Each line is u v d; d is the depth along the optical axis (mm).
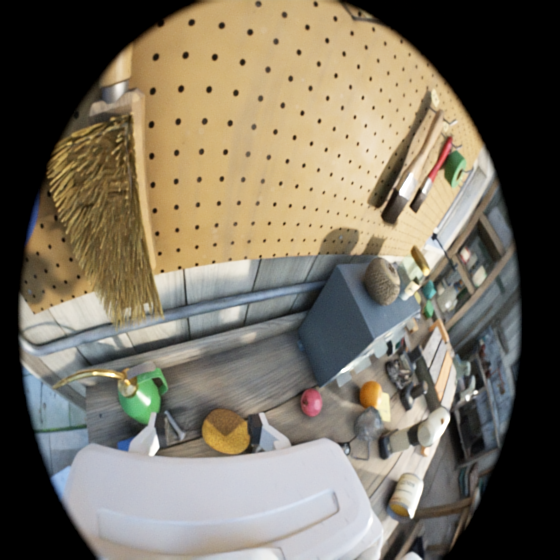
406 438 371
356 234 349
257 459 111
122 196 83
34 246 78
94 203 73
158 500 68
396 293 316
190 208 184
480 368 1255
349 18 67
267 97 129
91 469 58
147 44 51
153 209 161
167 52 65
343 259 451
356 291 351
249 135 153
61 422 648
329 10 63
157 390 329
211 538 63
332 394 481
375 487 385
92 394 279
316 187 233
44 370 202
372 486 385
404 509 316
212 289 335
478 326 1558
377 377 558
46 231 84
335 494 93
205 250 236
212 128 134
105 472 63
